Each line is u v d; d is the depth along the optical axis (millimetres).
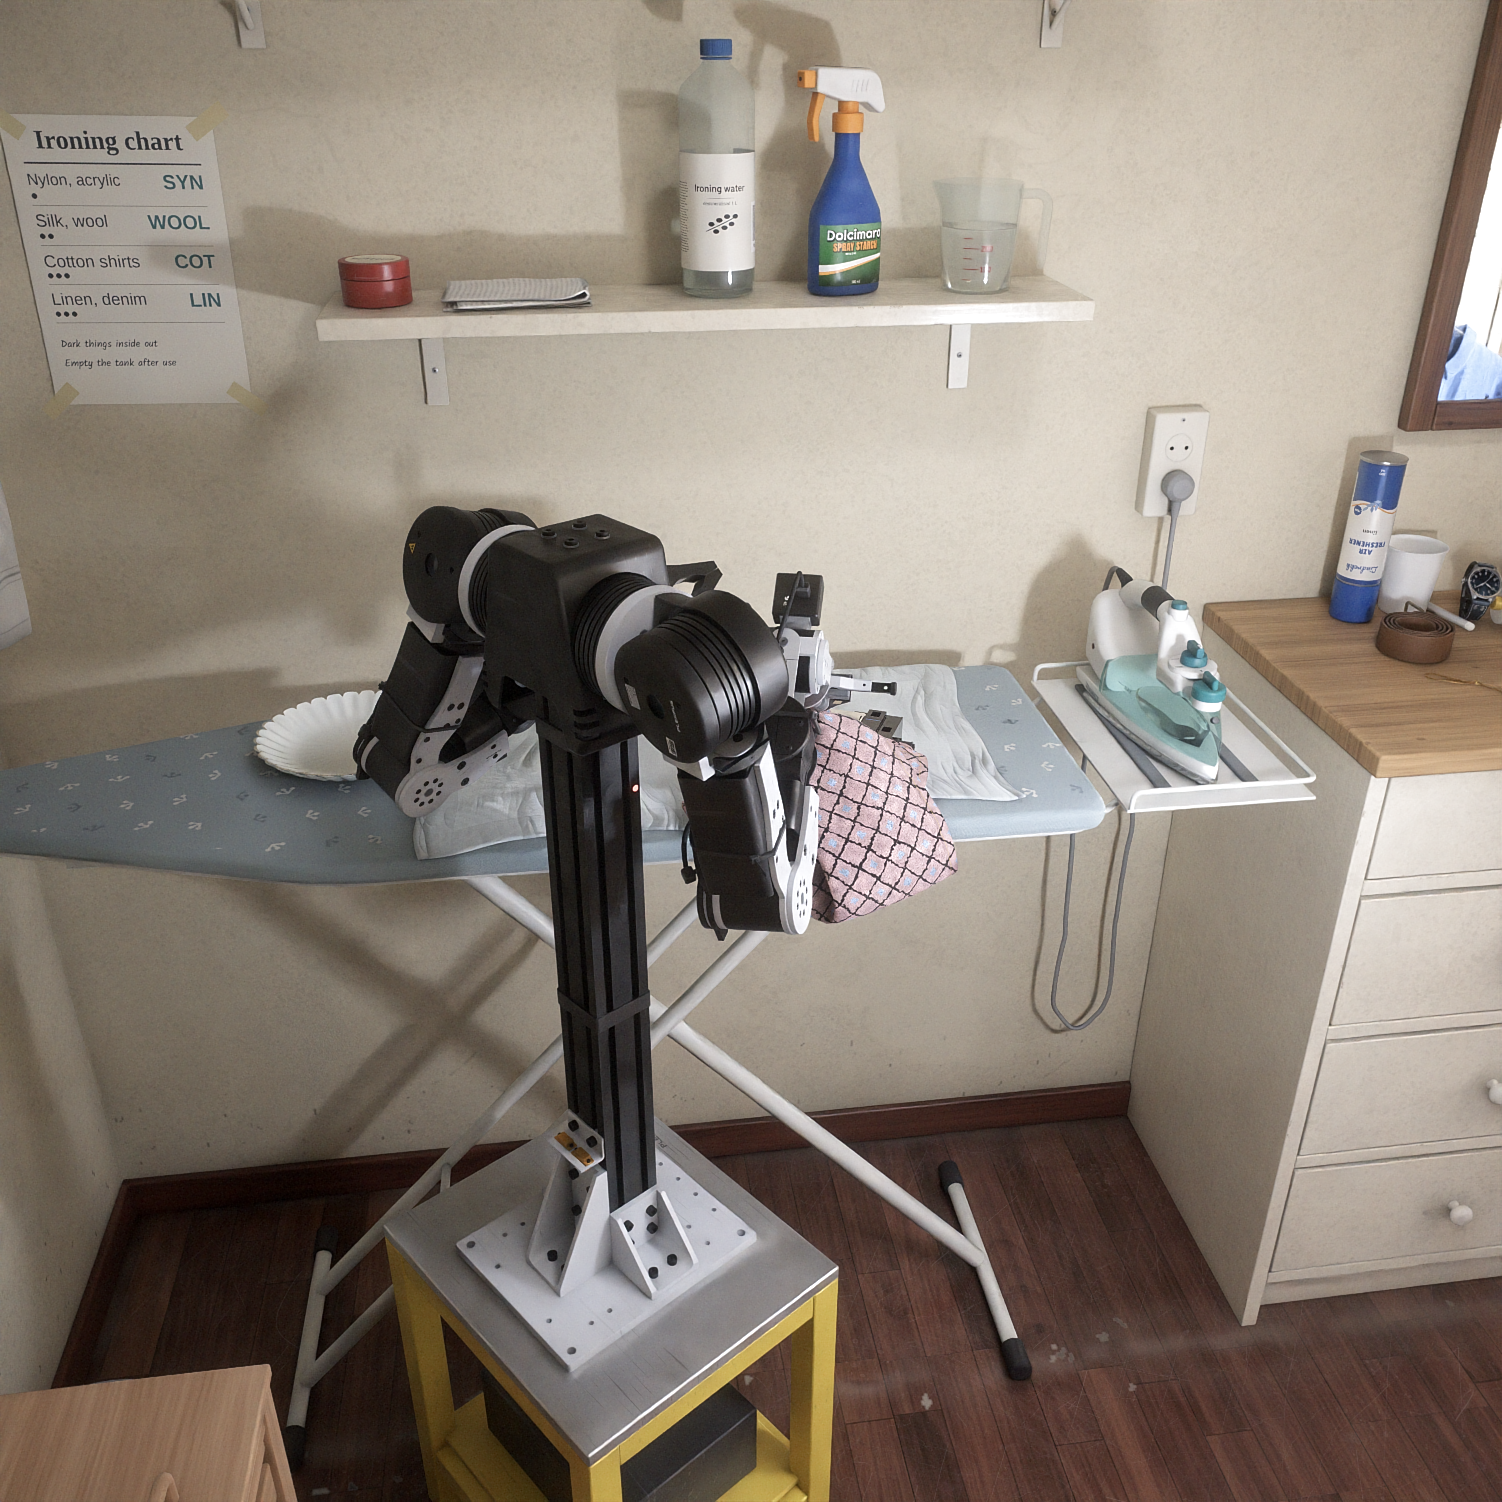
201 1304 1967
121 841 1391
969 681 1726
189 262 1522
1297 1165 1802
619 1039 1307
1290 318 1730
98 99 1440
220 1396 1132
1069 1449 1771
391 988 2001
